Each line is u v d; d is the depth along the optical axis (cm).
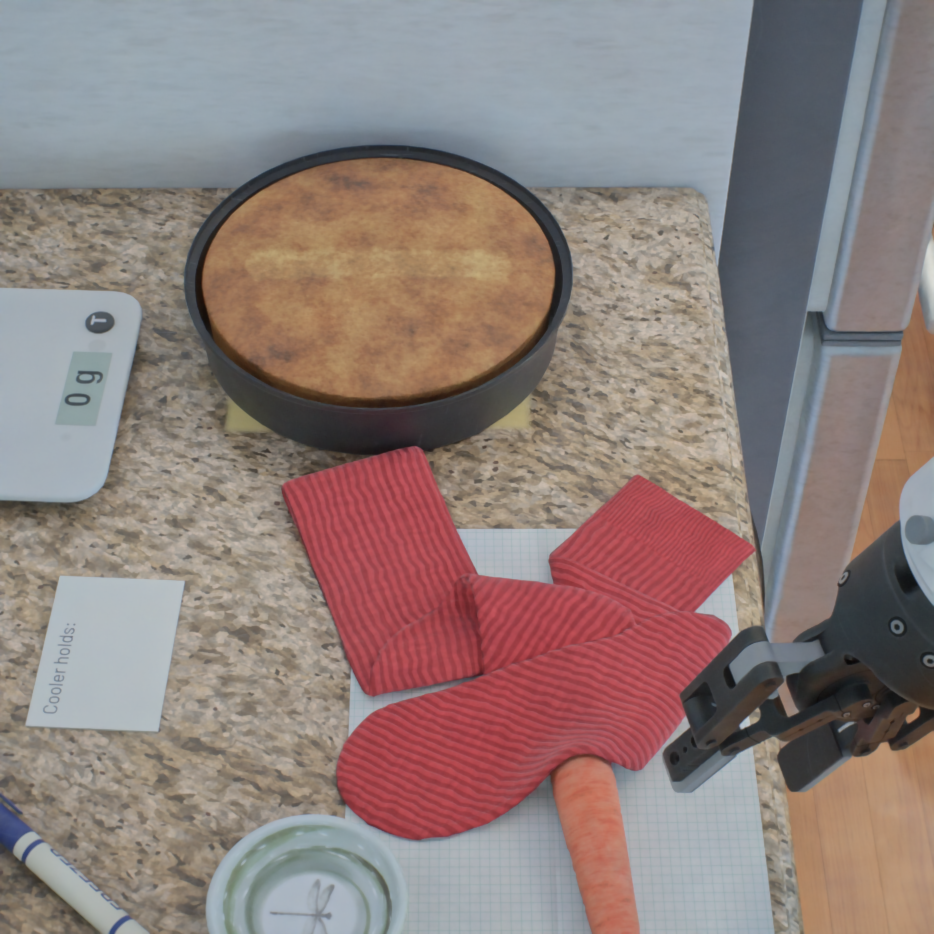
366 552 108.4
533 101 124.4
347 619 105.4
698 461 113.6
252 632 105.4
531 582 104.1
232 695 102.6
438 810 97.5
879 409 152.9
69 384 115.0
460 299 114.8
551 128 126.1
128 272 124.1
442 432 112.9
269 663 104.0
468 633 103.6
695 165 128.5
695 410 116.3
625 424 115.5
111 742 100.7
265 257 117.3
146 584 107.3
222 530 110.1
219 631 105.4
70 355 116.6
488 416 114.1
